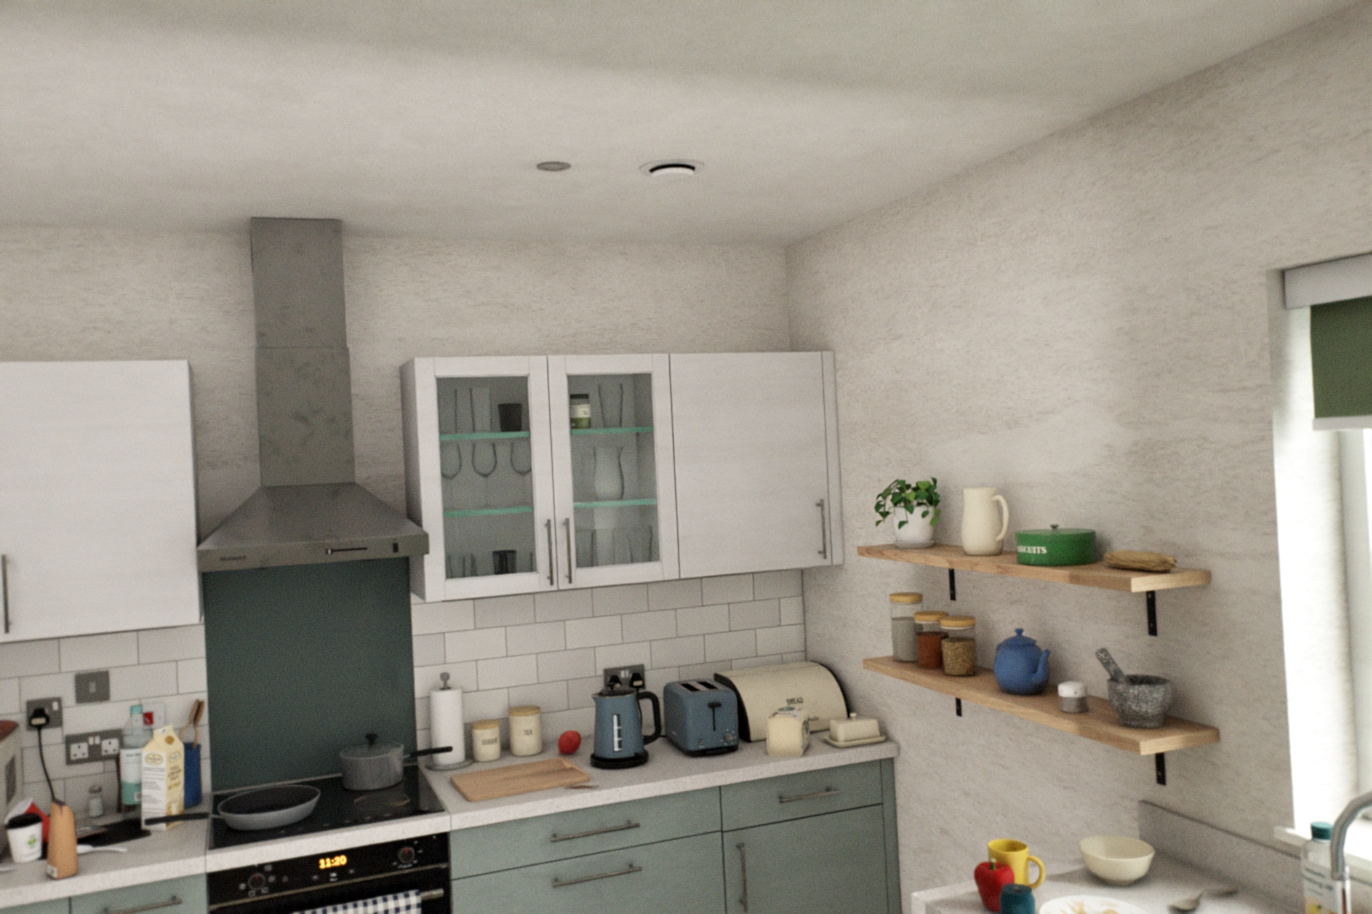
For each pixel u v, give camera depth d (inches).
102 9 70.52
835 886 137.85
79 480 118.12
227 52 78.39
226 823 120.59
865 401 143.96
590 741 147.99
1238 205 89.75
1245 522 90.40
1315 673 88.60
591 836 126.92
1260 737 90.06
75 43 75.76
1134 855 95.77
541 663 148.19
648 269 155.30
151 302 132.85
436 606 143.46
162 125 93.86
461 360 132.68
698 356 143.57
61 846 107.02
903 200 133.90
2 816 114.95
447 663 143.90
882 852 140.32
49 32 73.77
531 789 126.85
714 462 144.04
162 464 120.96
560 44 79.61
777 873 135.09
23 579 116.12
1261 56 87.31
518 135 101.14
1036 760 115.70
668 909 130.02
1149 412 99.28
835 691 149.86
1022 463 115.60
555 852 125.39
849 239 145.96
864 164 117.61
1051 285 110.38
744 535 145.32
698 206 133.58
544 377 136.24
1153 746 91.20
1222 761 93.66
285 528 121.92
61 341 129.43
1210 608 94.03
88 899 108.92
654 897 129.44
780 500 147.29
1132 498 101.61
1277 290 88.10
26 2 69.11
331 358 130.58
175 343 133.66
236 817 117.07
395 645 141.64
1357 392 84.32
